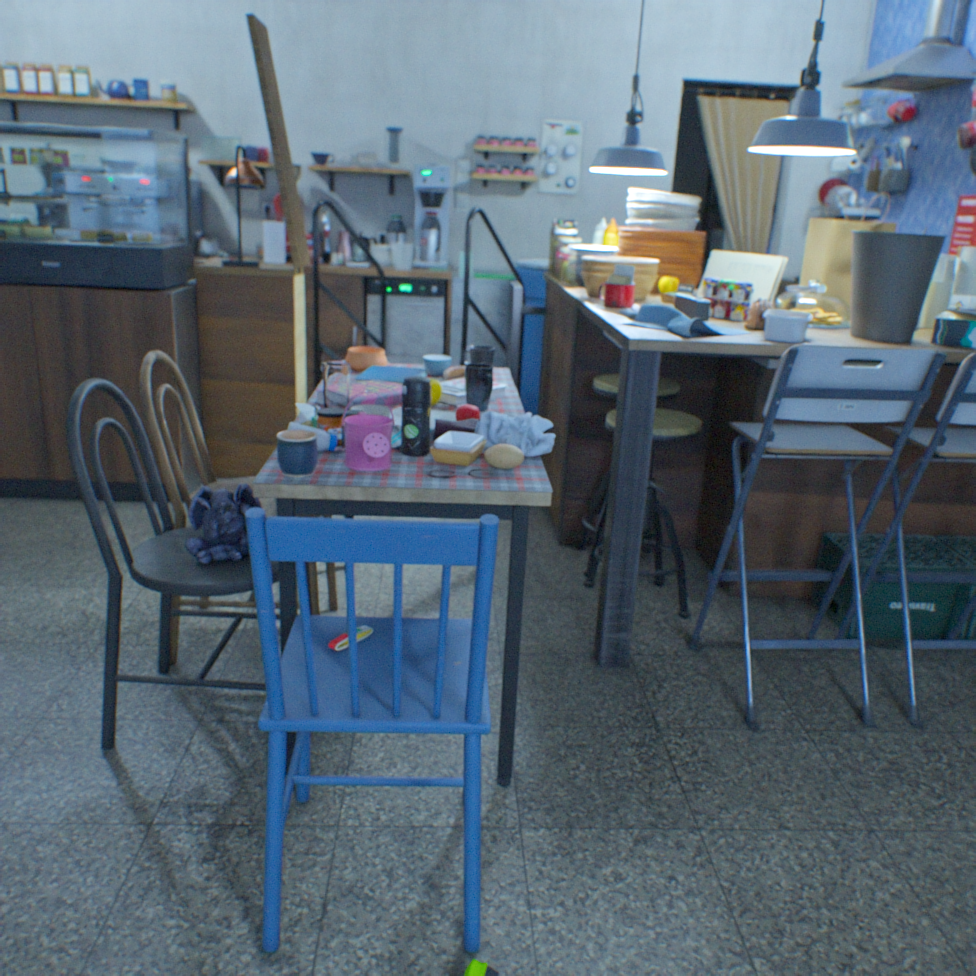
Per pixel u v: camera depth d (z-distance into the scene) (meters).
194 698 2.399
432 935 1.666
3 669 2.495
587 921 1.717
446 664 1.726
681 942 1.678
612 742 2.294
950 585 2.886
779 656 2.784
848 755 2.288
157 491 2.333
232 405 4.103
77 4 5.301
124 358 3.664
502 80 5.534
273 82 3.859
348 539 1.336
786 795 2.119
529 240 5.838
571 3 5.419
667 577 3.340
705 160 8.472
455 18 5.416
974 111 4.331
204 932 1.648
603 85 5.570
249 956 1.601
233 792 2.034
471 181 5.709
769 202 5.924
